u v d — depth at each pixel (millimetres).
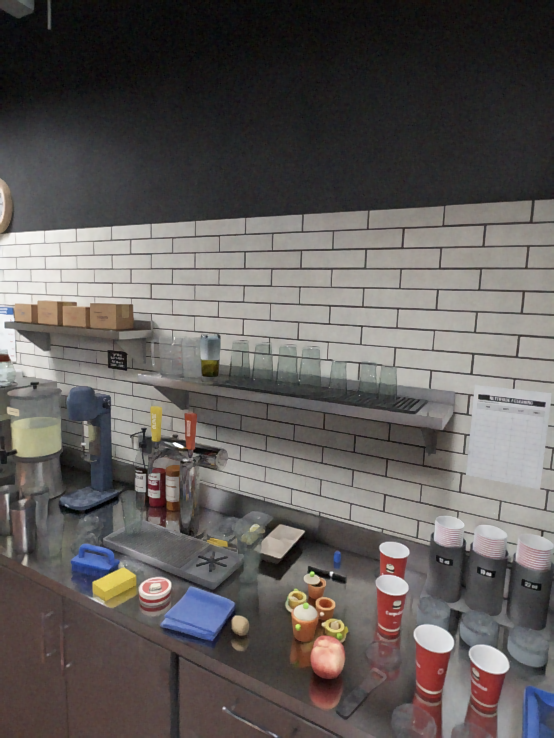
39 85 2251
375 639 1254
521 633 1241
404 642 1246
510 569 1435
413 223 1482
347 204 1579
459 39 1361
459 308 1444
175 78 1862
